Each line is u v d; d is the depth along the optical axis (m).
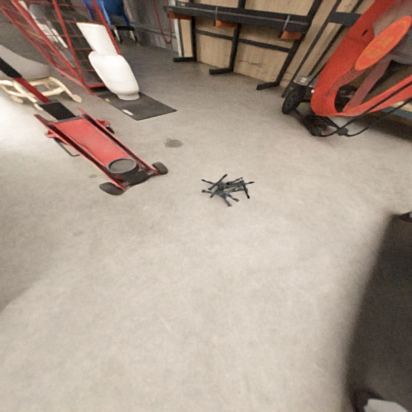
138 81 1.174
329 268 0.387
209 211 0.466
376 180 0.638
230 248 0.398
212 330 0.292
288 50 1.163
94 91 0.976
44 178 0.491
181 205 0.471
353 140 0.855
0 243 0.357
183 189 0.513
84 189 0.477
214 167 0.600
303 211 0.498
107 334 0.276
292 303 0.332
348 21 0.737
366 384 0.265
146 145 0.654
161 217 0.438
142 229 0.410
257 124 0.878
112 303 0.305
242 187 0.543
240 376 0.258
